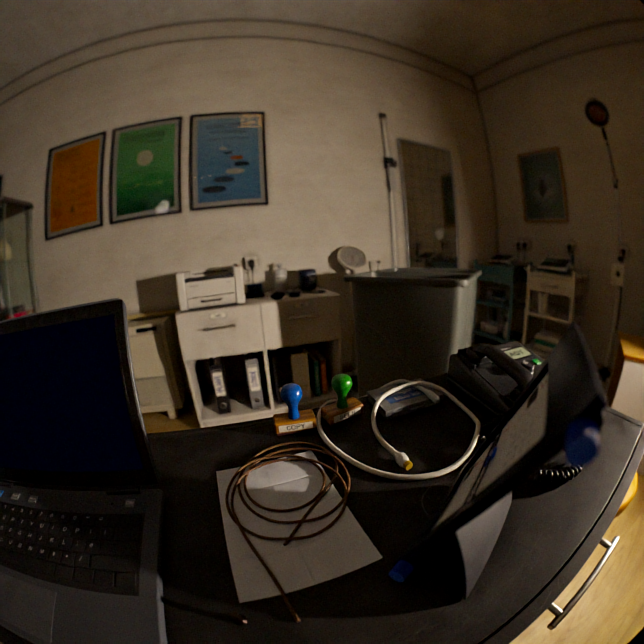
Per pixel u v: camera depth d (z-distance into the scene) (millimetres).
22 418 188
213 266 1753
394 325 1034
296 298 1508
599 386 68
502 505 167
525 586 96
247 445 349
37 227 1262
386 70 1783
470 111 2111
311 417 376
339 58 1653
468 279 830
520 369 317
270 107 1622
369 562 169
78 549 128
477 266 2245
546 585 92
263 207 1772
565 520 138
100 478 216
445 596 119
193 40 1288
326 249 1960
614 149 935
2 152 938
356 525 213
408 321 993
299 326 1514
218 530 207
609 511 112
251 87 1543
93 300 1527
